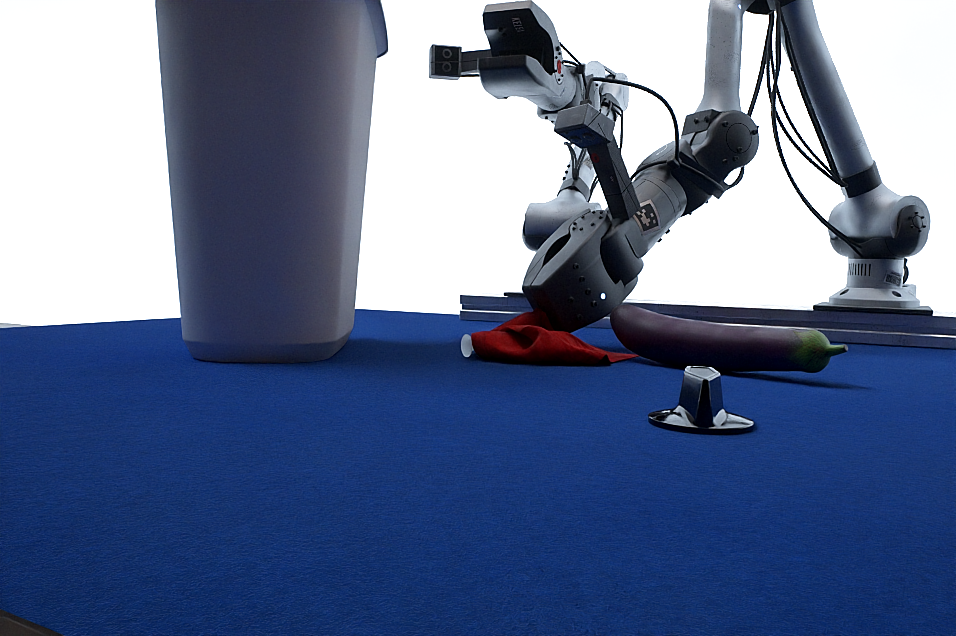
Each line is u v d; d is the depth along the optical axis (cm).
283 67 62.2
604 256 80.0
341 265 68.8
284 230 64.1
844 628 18.8
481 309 121.9
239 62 61.9
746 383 60.4
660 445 38.5
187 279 65.2
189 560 22.3
